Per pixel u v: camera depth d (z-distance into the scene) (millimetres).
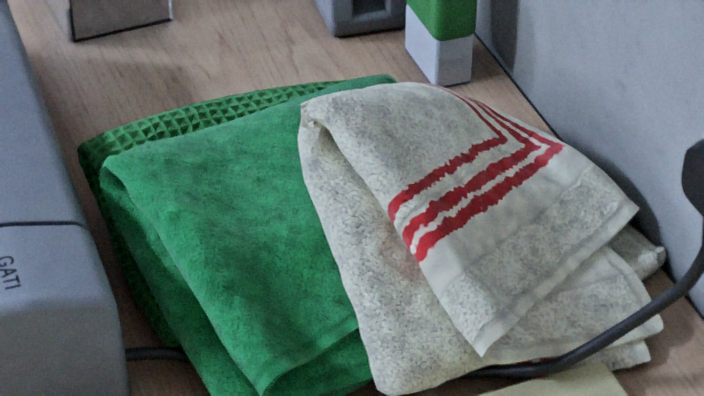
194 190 834
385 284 803
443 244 798
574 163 907
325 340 800
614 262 868
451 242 801
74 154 992
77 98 1043
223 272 797
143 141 905
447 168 844
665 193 887
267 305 799
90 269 773
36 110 886
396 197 806
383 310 795
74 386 781
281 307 804
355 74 1068
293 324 801
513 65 1062
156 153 849
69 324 756
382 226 817
